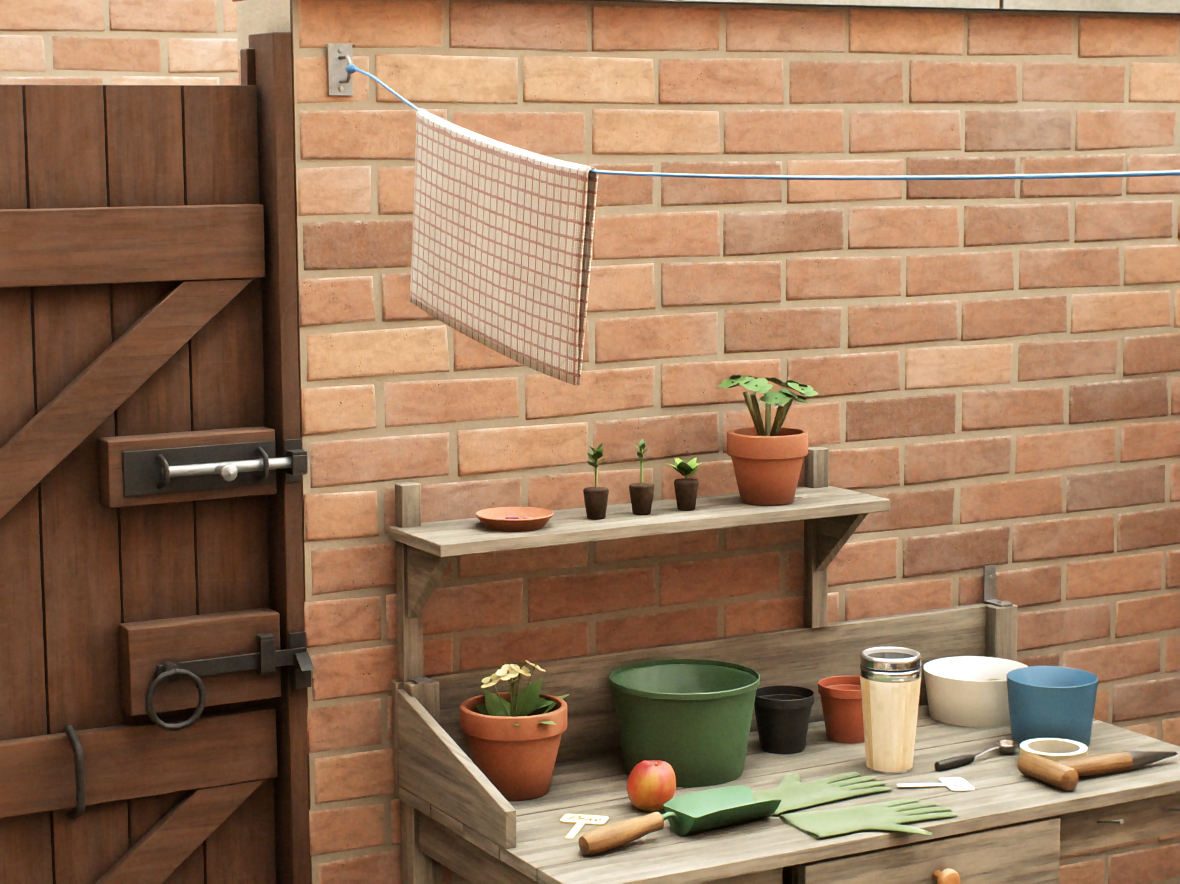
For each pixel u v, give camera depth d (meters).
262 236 3.136
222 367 3.156
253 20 3.221
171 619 3.149
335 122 3.138
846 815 3.101
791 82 3.486
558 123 3.304
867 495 3.476
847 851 3.007
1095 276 3.818
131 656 3.094
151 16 4.391
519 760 3.170
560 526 3.221
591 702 3.407
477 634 3.340
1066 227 3.774
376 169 3.179
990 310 3.720
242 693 3.178
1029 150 3.722
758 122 3.465
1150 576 3.955
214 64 4.462
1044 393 3.795
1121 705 3.956
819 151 3.526
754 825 3.074
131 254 3.050
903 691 3.289
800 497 3.461
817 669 3.599
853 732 3.473
